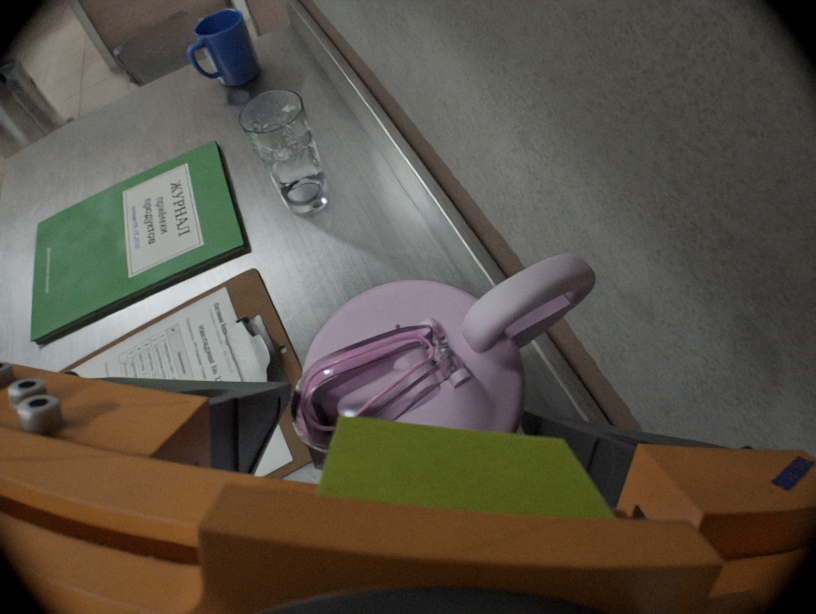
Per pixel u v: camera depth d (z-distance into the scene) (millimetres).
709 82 126
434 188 418
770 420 161
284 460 363
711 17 113
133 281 464
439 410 120
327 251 468
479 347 123
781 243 127
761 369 156
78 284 471
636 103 161
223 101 621
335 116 575
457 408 120
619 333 248
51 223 527
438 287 139
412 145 460
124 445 54
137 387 70
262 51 678
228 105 615
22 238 536
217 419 76
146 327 441
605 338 266
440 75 316
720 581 51
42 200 568
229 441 86
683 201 161
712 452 72
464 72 280
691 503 57
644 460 71
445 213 402
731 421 185
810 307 125
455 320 133
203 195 515
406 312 136
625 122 171
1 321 472
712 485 62
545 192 257
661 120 153
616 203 201
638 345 235
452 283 434
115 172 573
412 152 444
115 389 68
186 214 503
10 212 567
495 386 122
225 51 581
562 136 216
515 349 127
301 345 418
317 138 557
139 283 461
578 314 286
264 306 439
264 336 421
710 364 185
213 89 640
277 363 407
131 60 1688
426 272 444
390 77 424
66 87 2337
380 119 474
